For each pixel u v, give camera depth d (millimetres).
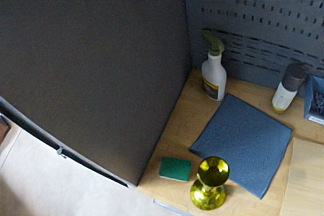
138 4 357
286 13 432
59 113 261
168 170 591
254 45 583
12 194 1638
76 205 1515
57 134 266
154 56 486
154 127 618
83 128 318
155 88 545
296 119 626
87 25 261
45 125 241
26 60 188
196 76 798
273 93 697
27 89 200
